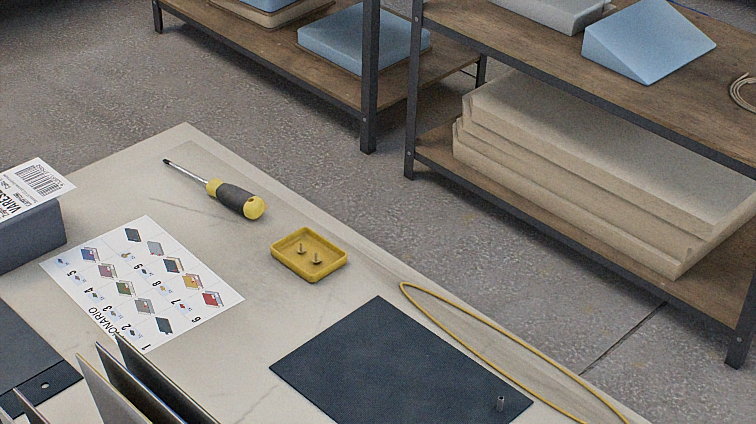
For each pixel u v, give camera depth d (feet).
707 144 7.371
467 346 4.218
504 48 8.383
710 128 7.477
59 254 4.629
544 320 8.438
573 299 8.653
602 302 8.633
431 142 9.793
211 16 11.542
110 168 5.176
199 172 5.169
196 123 10.676
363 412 3.922
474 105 9.100
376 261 4.652
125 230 4.779
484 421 3.903
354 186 9.862
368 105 9.945
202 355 4.154
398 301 4.443
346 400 3.969
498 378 4.083
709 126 7.498
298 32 10.894
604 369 8.013
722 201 8.044
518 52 8.320
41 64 11.566
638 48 8.141
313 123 10.736
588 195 8.627
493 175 9.300
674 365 8.068
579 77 8.021
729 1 13.344
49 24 12.336
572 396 4.030
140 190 5.035
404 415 3.916
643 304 8.627
